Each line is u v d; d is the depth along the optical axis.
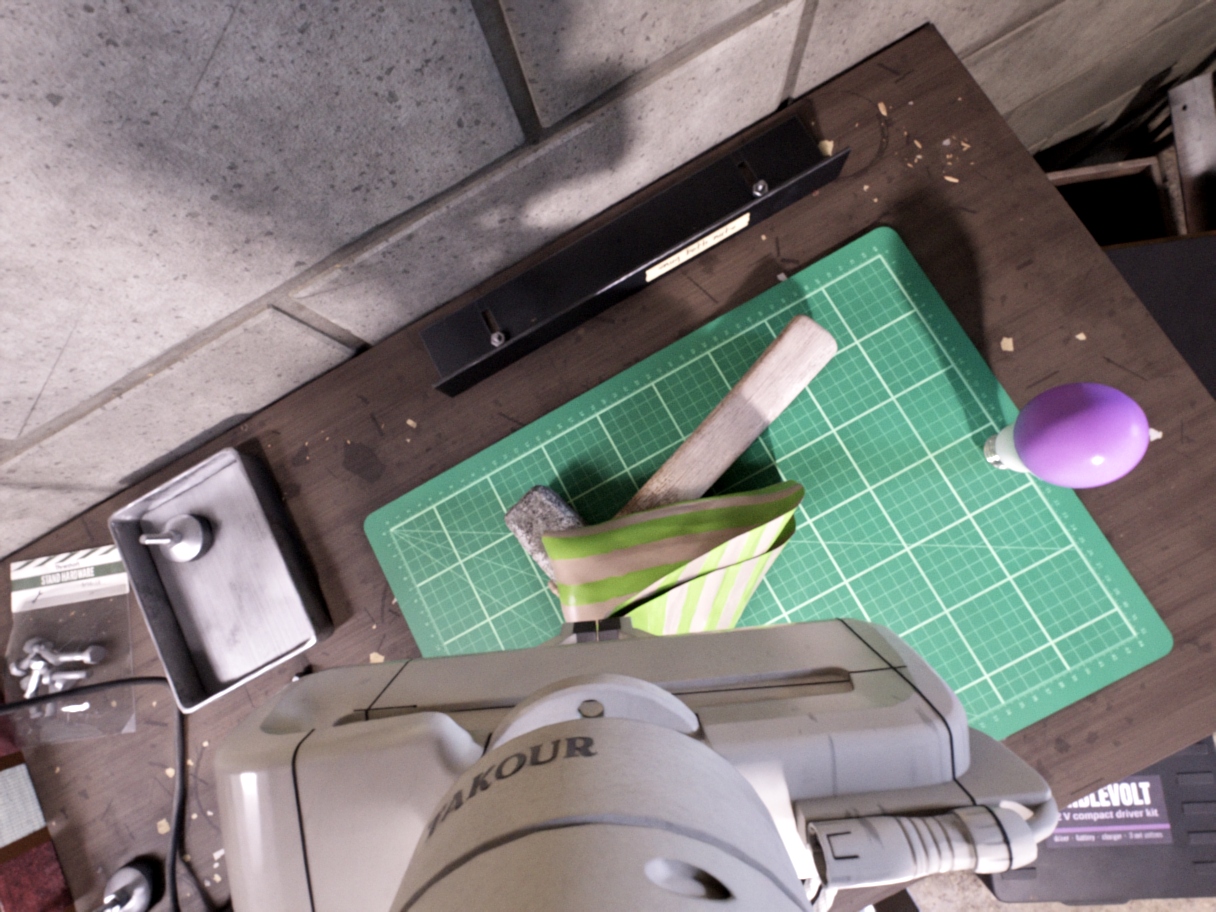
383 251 0.386
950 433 0.416
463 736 0.137
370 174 0.323
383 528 0.456
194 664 0.462
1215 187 0.908
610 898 0.068
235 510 0.473
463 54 0.285
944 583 0.405
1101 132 1.068
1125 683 0.389
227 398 0.451
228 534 0.471
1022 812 0.125
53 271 0.281
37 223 0.257
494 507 0.448
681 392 0.441
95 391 0.371
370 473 0.467
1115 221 0.988
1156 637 0.386
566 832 0.079
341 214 0.339
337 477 0.469
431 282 0.446
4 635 0.488
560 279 0.463
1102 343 0.414
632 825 0.081
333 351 0.465
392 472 0.465
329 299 0.404
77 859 0.459
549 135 0.372
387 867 0.128
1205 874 0.951
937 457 0.415
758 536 0.324
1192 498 0.397
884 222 0.442
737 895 0.074
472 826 0.088
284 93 0.259
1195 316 0.857
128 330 0.339
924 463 0.416
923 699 0.142
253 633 0.459
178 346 0.379
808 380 0.402
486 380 0.464
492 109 0.324
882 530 0.414
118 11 0.204
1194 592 0.390
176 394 0.415
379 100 0.285
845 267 0.438
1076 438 0.306
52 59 0.207
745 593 0.356
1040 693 0.391
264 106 0.259
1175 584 0.392
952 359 0.421
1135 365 0.410
